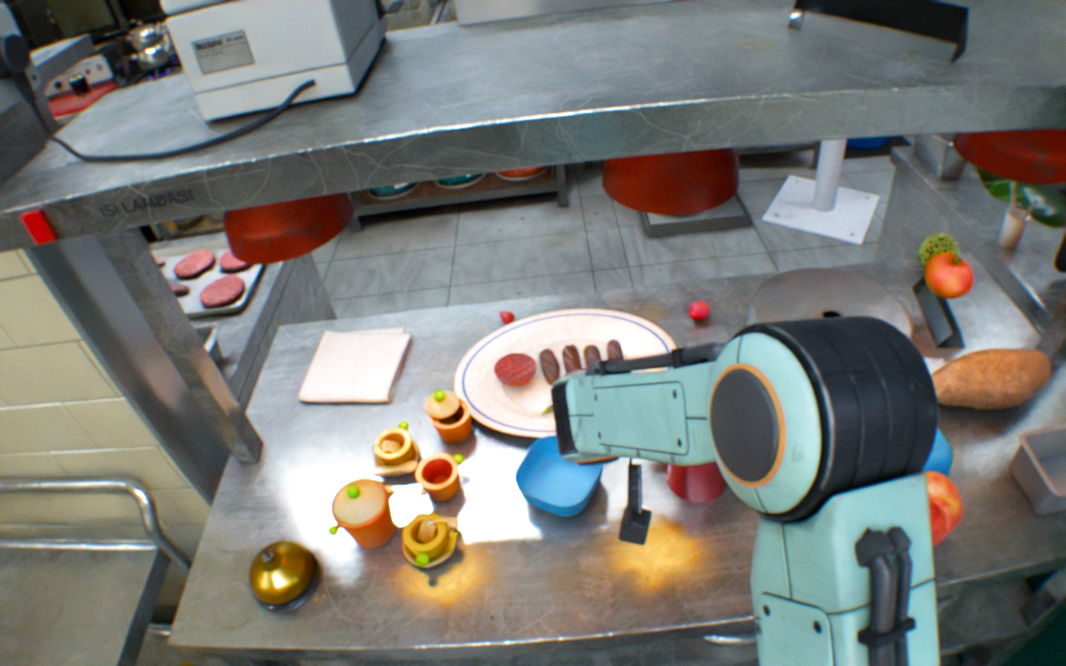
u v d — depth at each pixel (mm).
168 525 941
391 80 533
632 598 686
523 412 902
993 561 644
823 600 185
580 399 388
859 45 493
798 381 186
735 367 211
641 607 676
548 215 3011
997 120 434
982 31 512
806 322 209
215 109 508
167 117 559
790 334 196
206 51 474
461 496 818
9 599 800
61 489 817
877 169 3037
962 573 641
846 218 2714
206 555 780
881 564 175
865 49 485
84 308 657
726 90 436
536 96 462
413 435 906
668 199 575
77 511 918
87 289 665
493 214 3075
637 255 2690
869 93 422
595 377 369
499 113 444
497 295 2591
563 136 443
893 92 421
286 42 476
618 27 578
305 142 452
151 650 1053
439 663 969
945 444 727
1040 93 417
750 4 608
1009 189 1224
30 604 793
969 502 707
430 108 469
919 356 198
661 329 1015
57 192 463
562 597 697
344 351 1045
